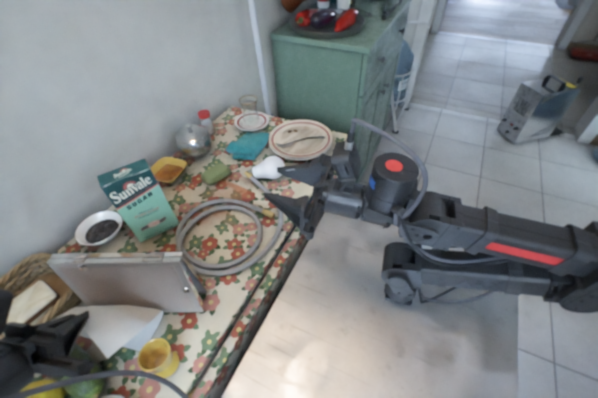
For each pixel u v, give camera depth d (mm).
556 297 478
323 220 786
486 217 442
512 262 495
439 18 3406
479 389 525
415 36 2075
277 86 1327
